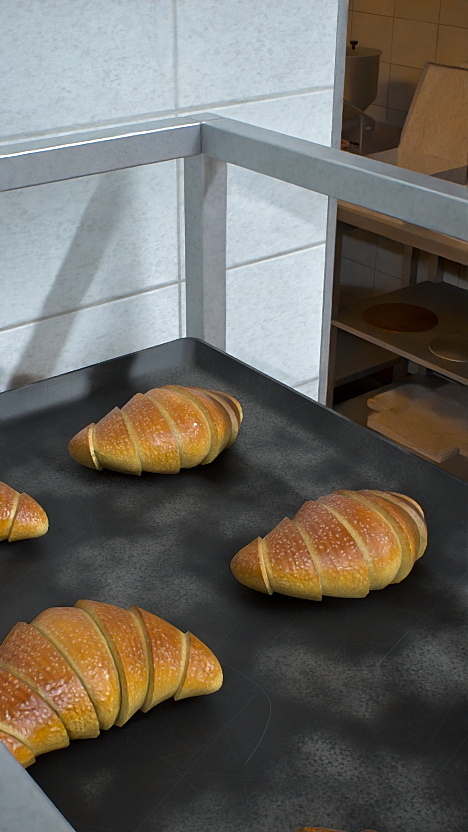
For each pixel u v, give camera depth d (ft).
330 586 1.888
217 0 2.852
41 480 2.324
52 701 1.557
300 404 2.543
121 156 2.486
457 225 2.055
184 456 2.280
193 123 2.582
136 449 2.260
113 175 2.854
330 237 3.460
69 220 2.820
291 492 2.288
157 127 2.533
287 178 2.406
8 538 2.070
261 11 2.956
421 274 12.583
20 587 1.986
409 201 2.135
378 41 12.055
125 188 2.894
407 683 1.765
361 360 12.754
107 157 2.463
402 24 11.712
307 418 2.522
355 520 1.919
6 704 1.552
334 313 11.235
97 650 1.604
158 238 3.029
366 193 2.223
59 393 2.626
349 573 1.872
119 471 2.300
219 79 2.953
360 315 11.266
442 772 1.595
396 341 10.675
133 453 2.251
